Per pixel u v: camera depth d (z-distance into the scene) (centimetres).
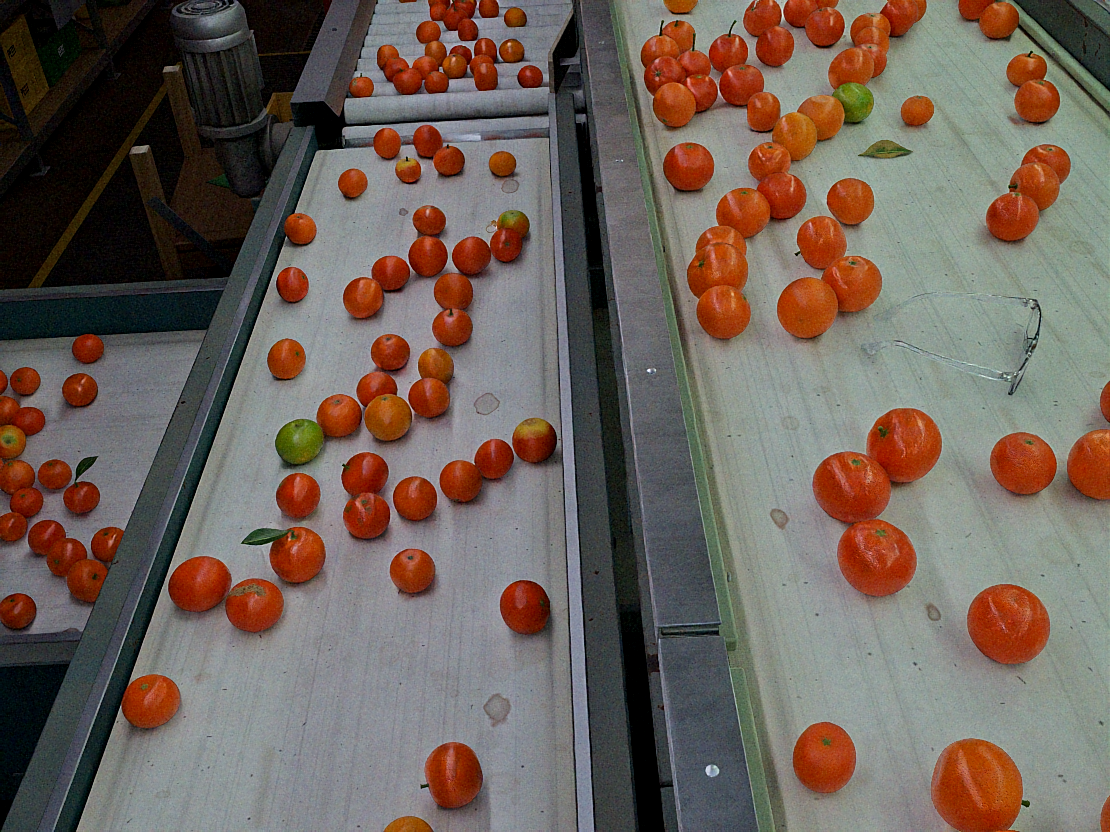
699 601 79.3
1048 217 128.4
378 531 134.8
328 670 120.7
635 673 155.4
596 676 108.8
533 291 180.9
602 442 137.4
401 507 136.4
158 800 108.9
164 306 228.5
